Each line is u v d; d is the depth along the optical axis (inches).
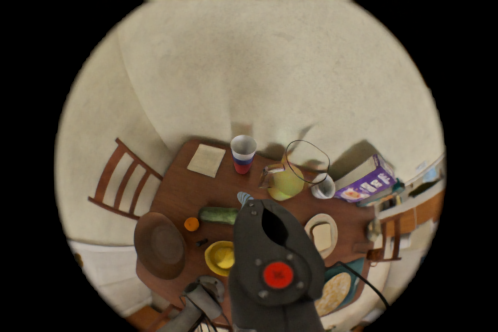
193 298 4.49
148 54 5.28
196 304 3.97
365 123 8.27
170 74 9.30
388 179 7.15
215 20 3.50
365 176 9.41
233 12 2.77
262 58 7.24
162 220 11.18
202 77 10.02
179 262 9.19
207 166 16.98
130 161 16.51
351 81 5.59
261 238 2.87
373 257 7.76
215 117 15.79
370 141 9.66
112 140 10.06
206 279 8.72
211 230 12.84
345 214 15.13
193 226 11.28
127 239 13.87
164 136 24.45
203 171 16.49
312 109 10.55
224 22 3.83
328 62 5.31
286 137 15.72
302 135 14.40
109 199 10.27
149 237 9.80
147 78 9.13
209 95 12.40
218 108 14.16
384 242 10.45
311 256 2.13
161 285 6.49
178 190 14.82
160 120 18.77
